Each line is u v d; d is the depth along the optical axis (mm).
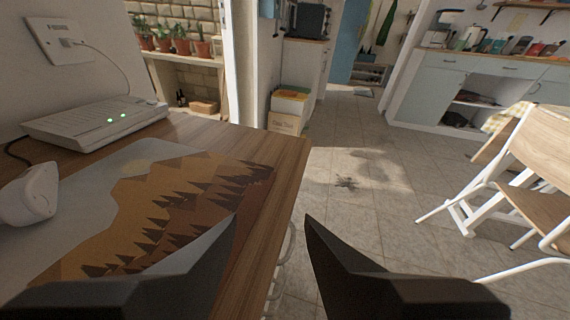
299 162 358
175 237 215
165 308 53
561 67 1700
